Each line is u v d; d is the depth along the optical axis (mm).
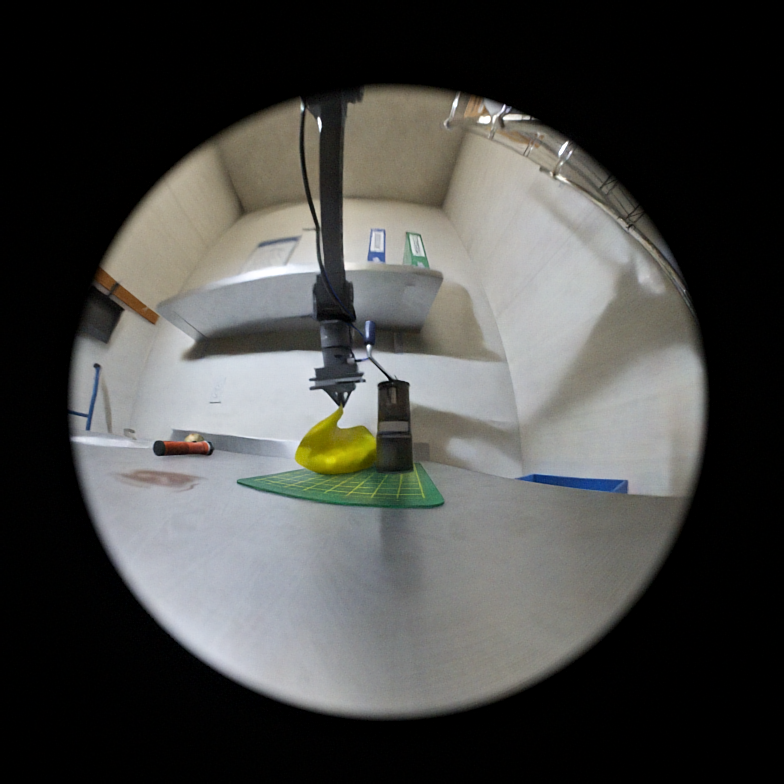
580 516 62
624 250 133
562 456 416
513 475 584
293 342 622
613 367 254
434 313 724
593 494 80
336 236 217
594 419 316
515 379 664
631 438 202
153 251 333
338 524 101
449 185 896
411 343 670
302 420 557
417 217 1008
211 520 67
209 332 534
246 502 110
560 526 61
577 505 75
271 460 413
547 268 406
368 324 263
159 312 327
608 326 251
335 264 255
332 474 276
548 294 435
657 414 140
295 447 513
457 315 739
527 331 571
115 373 315
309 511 118
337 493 166
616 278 188
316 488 179
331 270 262
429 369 651
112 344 272
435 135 477
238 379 562
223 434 506
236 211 831
